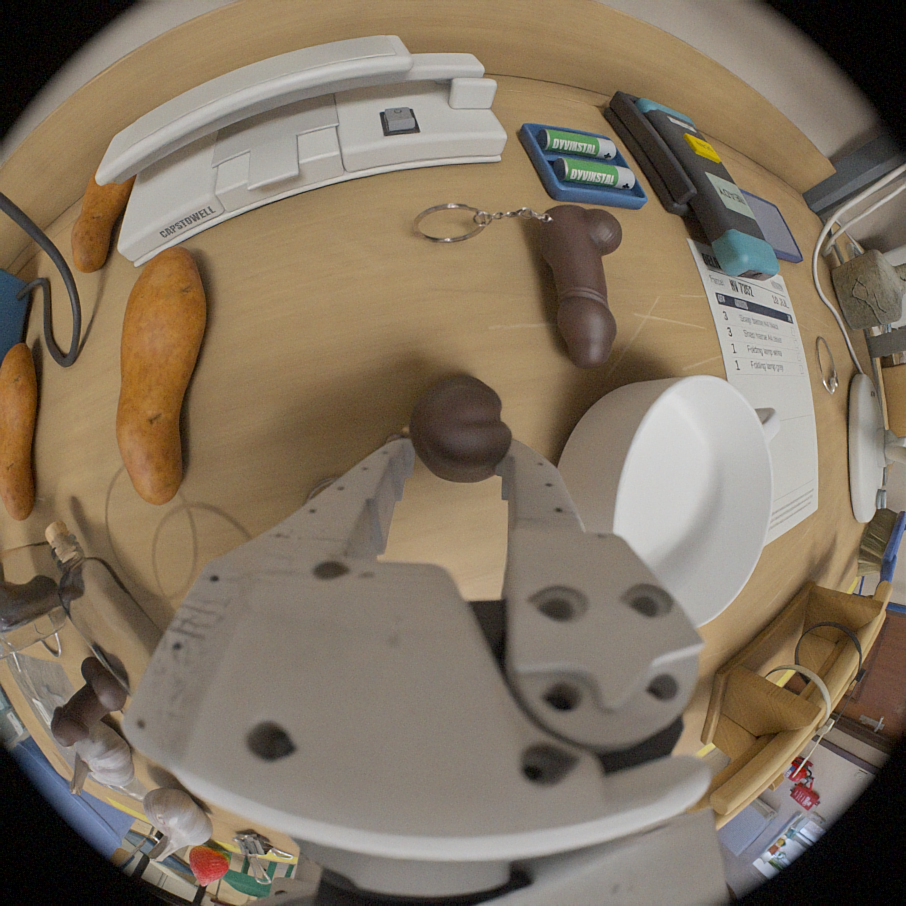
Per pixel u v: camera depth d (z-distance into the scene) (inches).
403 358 5.19
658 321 5.88
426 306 5.28
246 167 4.02
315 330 5.03
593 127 6.14
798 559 6.50
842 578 7.31
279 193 4.75
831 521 6.98
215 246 4.81
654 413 5.51
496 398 2.91
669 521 5.48
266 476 4.84
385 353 5.16
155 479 3.67
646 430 5.47
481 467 2.73
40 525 3.80
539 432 5.42
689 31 2.88
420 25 3.81
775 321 6.63
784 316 6.76
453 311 5.33
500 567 5.24
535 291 5.54
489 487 5.27
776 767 2.32
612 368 5.66
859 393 6.90
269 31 2.76
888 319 5.35
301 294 5.02
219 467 4.73
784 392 6.49
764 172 7.86
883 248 10.63
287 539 2.17
